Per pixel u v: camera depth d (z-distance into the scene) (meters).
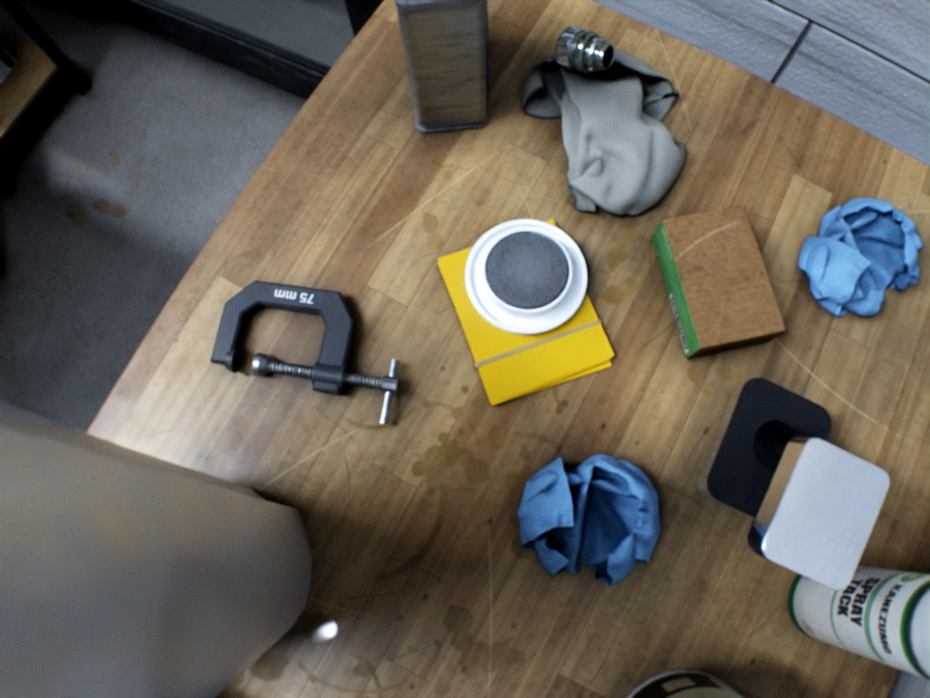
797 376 0.565
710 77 0.642
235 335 0.566
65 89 1.715
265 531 0.409
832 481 0.379
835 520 0.375
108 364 1.513
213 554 0.300
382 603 0.527
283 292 0.574
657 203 0.599
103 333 1.533
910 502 0.535
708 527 0.536
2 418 0.219
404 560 0.535
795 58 0.845
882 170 0.614
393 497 0.548
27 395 1.499
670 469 0.548
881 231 0.575
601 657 0.513
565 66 0.587
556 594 0.526
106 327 1.536
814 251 0.568
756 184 0.611
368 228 0.606
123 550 0.209
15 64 1.577
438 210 0.609
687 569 0.528
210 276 0.599
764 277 0.545
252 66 1.628
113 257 1.581
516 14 0.664
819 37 0.791
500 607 0.524
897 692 0.496
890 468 0.543
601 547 0.526
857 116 0.874
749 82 0.640
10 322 1.546
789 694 0.500
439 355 0.576
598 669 0.511
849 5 0.723
